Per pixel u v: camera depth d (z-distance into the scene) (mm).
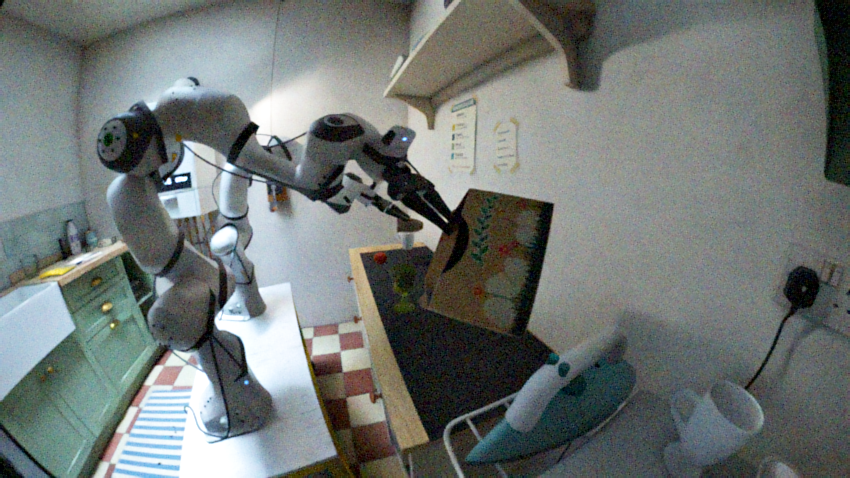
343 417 1034
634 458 171
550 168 549
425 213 421
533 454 221
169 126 248
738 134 161
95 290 587
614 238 410
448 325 696
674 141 263
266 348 681
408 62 696
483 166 827
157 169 275
